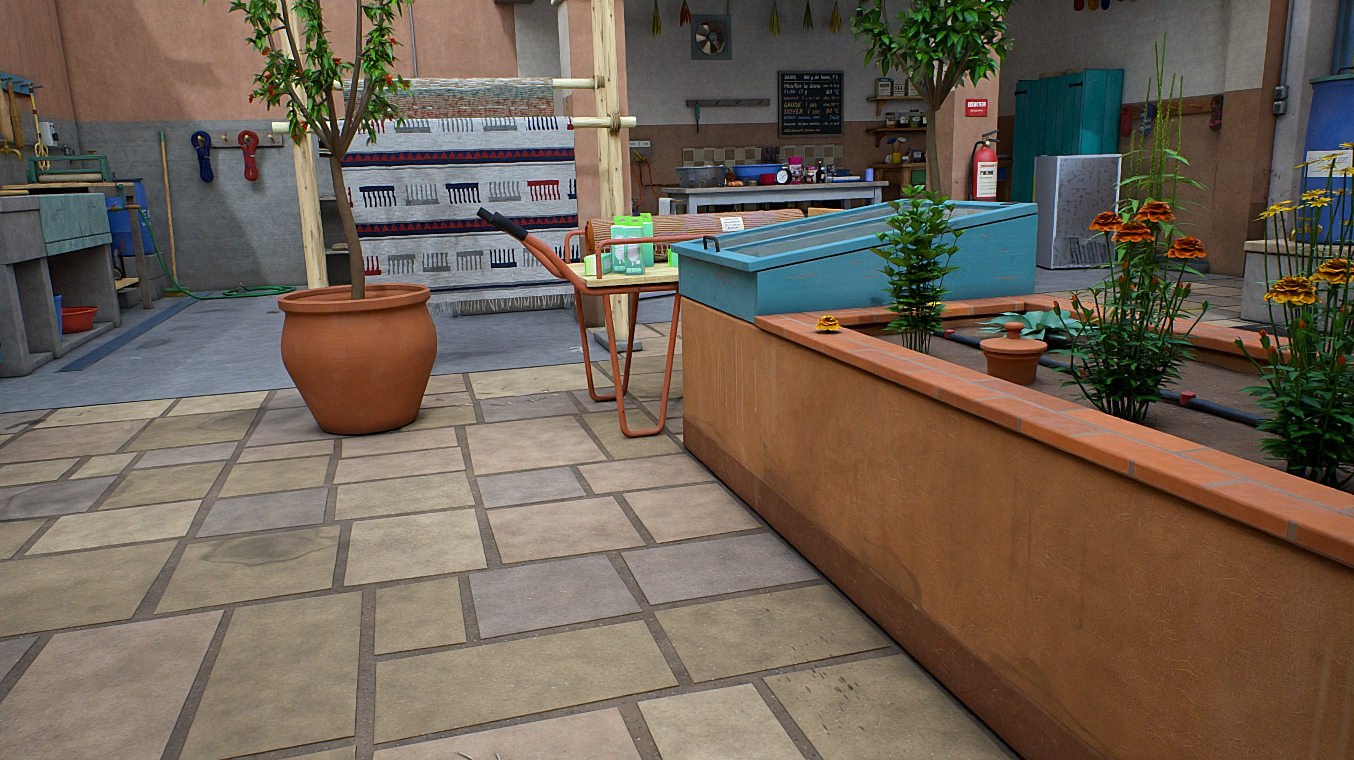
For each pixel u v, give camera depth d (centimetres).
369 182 395.1
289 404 360.4
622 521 227.6
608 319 288.4
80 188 598.6
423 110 426.9
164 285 734.2
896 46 334.7
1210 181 674.8
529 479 261.4
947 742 136.6
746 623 174.5
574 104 491.4
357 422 309.8
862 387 168.6
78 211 514.8
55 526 237.1
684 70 833.1
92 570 208.8
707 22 852.1
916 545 155.1
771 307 216.5
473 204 408.9
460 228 409.3
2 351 427.7
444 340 491.4
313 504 247.0
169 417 345.9
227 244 758.2
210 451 299.8
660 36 821.1
